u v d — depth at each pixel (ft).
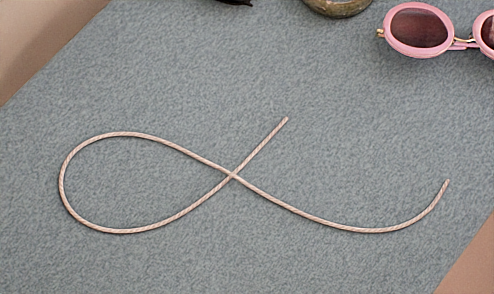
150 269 2.482
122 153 2.619
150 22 2.798
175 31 2.788
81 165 2.600
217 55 2.758
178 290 2.461
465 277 5.440
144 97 2.693
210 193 2.565
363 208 2.572
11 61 2.929
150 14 2.810
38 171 2.588
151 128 2.653
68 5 3.011
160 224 2.524
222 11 2.822
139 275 2.474
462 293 5.399
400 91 2.727
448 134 2.674
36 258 2.485
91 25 2.788
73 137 2.634
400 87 2.732
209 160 2.618
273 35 2.792
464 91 2.733
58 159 2.605
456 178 2.618
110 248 2.503
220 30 2.794
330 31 2.804
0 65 2.889
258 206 2.565
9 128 2.640
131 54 2.751
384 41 2.795
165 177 2.592
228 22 2.806
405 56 2.776
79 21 3.137
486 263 5.479
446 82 2.744
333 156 2.634
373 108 2.701
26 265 2.476
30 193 2.561
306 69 2.748
